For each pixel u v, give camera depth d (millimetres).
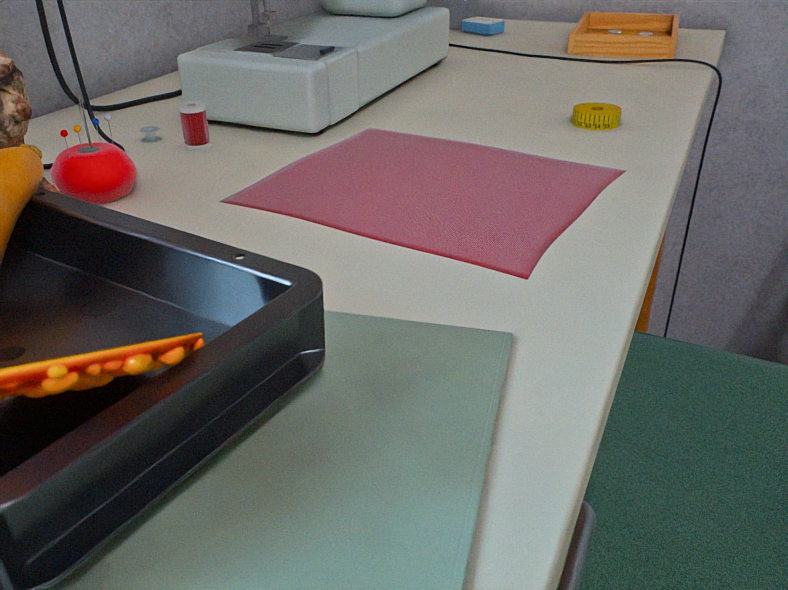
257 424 367
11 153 463
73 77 898
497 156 717
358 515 314
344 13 990
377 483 330
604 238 555
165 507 320
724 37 1222
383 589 282
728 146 1343
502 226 575
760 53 1256
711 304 1493
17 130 548
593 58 1082
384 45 870
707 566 614
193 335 322
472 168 689
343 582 285
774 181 1339
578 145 743
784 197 1345
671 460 733
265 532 307
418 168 691
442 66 1055
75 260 479
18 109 532
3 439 338
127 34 963
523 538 306
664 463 729
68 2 871
